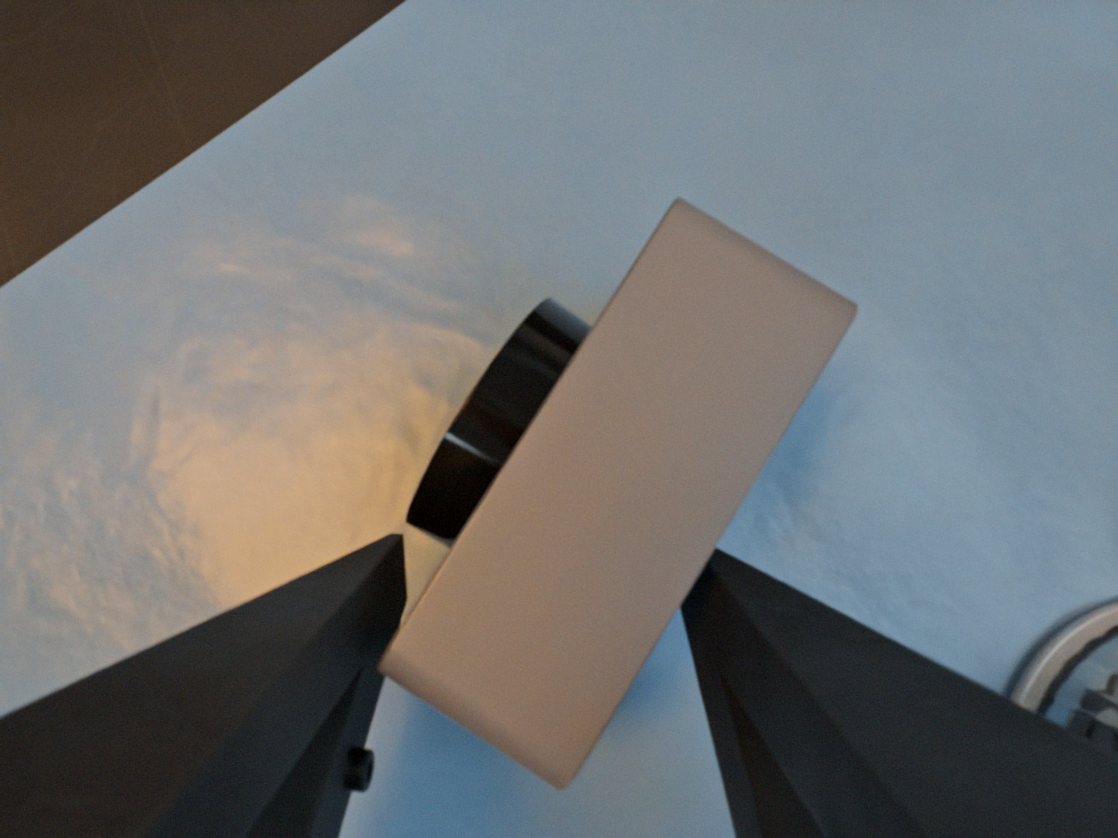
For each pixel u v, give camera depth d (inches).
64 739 2.48
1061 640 5.05
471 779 5.09
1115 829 2.15
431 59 5.59
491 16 5.62
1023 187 5.48
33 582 5.23
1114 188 5.47
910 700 2.77
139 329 5.40
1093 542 5.23
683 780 5.09
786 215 5.46
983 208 5.46
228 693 2.77
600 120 5.54
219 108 5.60
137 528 5.27
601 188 5.49
